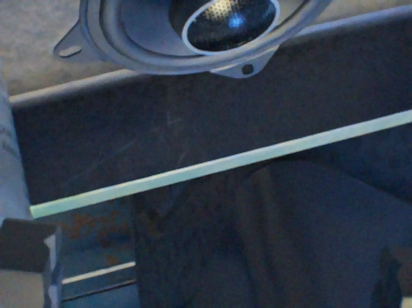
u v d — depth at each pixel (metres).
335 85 0.416
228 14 0.284
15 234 0.136
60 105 0.407
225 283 0.971
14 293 0.130
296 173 0.926
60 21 0.361
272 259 0.891
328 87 0.416
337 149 0.974
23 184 0.281
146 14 0.303
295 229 0.892
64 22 0.363
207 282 1.022
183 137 0.401
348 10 0.422
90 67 0.400
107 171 0.392
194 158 0.396
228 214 0.974
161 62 0.323
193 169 0.395
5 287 0.129
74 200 0.387
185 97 0.411
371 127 0.413
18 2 0.341
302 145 0.407
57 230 0.140
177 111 0.407
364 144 0.994
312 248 0.877
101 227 1.936
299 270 0.869
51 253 0.138
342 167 0.961
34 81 0.396
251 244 0.919
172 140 0.400
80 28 0.293
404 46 0.428
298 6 0.320
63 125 0.402
